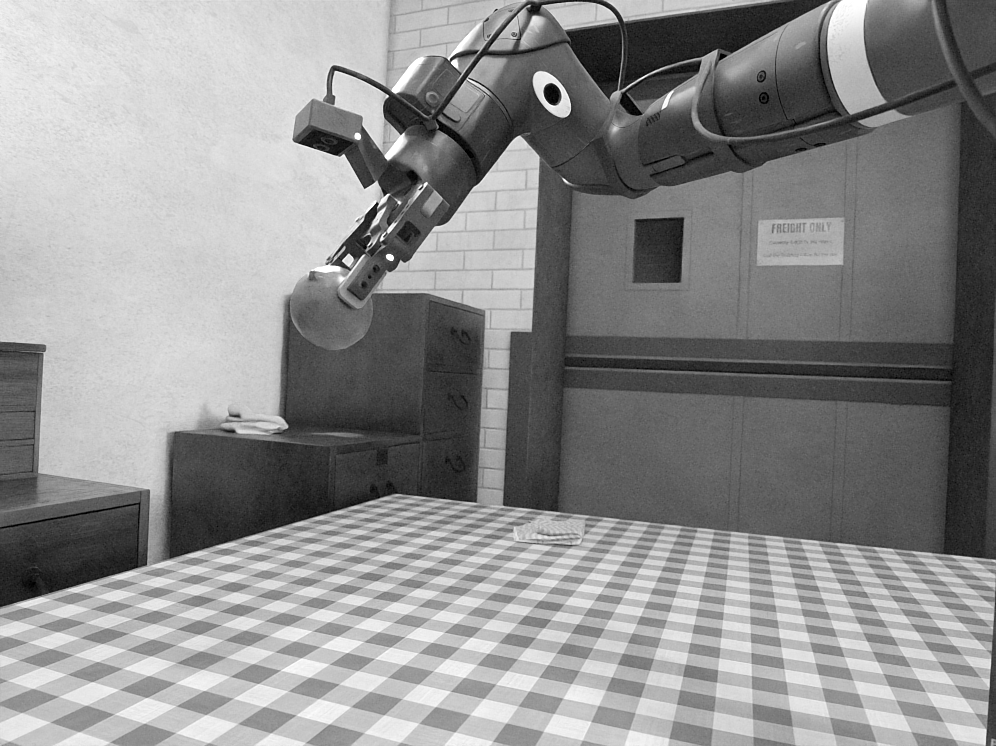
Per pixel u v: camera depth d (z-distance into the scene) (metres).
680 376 2.471
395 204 0.549
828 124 0.366
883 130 2.251
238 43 1.776
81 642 0.626
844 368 2.277
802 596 0.878
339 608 0.757
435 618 0.740
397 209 0.537
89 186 1.399
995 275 1.788
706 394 2.441
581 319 2.613
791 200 2.351
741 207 2.410
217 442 1.551
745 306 2.395
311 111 0.510
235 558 0.935
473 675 0.601
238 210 1.806
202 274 1.699
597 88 0.643
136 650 0.616
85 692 0.531
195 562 0.905
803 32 0.453
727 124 0.515
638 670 0.627
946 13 0.239
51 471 1.348
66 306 1.364
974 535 1.863
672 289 2.488
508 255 2.286
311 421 1.946
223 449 1.545
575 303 2.623
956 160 2.172
